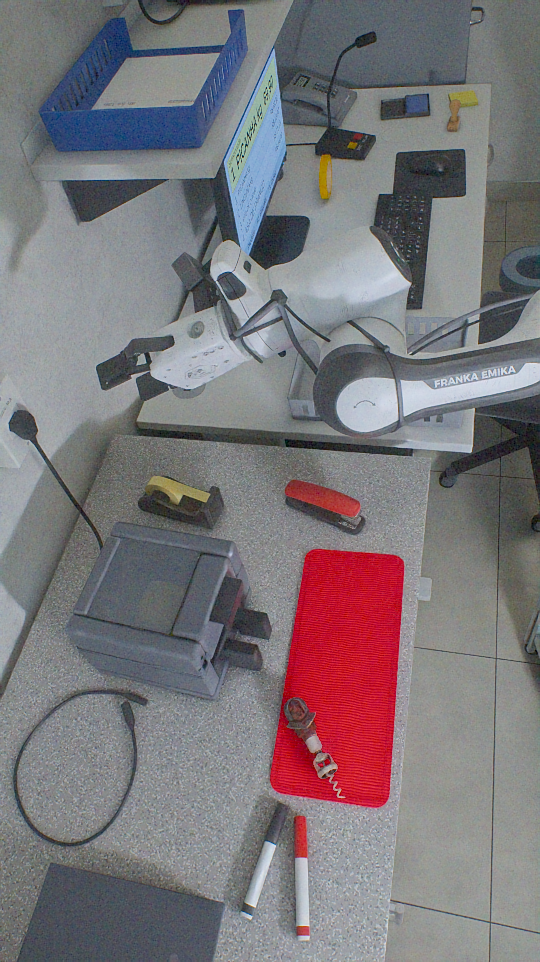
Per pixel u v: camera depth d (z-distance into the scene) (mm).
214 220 1959
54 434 1239
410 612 1103
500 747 1719
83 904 886
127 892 887
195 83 1181
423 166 1900
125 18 1354
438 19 2105
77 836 973
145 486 1328
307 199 1934
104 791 1004
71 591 1211
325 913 879
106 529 1280
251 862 924
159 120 1032
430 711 1793
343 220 1852
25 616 1198
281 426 1451
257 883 895
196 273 803
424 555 2062
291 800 963
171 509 1244
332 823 939
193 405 1522
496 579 1985
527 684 1800
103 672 1093
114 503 1314
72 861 954
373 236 709
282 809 942
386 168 1972
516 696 1786
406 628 1088
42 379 1187
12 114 1049
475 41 2573
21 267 1103
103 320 1379
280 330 752
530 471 2187
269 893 900
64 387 1259
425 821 1644
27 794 1016
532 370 695
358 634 1089
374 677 1045
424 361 693
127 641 958
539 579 1968
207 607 972
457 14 2084
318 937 865
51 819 991
